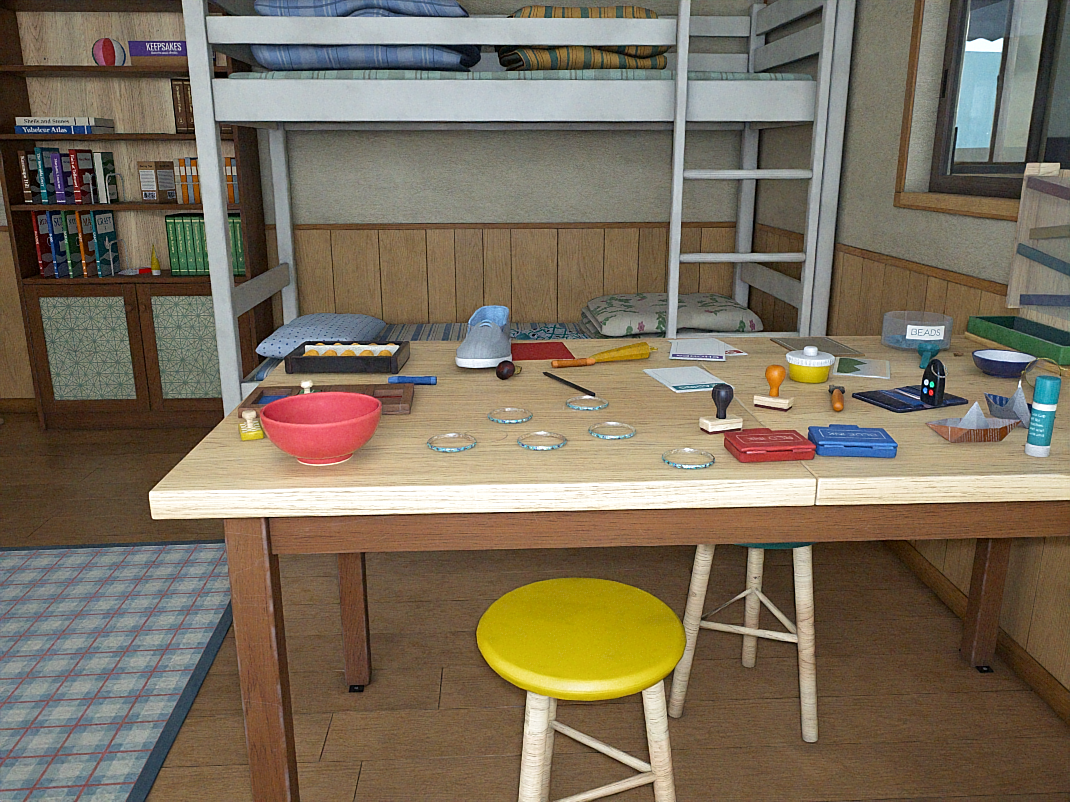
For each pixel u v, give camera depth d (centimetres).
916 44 234.3
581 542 110.7
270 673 111.8
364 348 159.8
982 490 104.1
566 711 181.1
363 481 102.1
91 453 339.3
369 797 156.8
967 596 214.0
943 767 164.3
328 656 201.1
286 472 105.0
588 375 151.3
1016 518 112.9
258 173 368.2
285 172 366.2
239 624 109.7
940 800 155.9
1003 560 189.2
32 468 323.2
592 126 368.7
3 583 234.7
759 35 359.9
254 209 361.2
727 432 113.4
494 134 372.2
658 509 110.0
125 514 281.4
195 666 196.4
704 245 389.1
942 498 104.2
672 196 282.8
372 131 369.4
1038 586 185.9
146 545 257.6
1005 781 160.6
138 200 370.8
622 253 388.3
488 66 360.2
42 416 365.5
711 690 188.1
